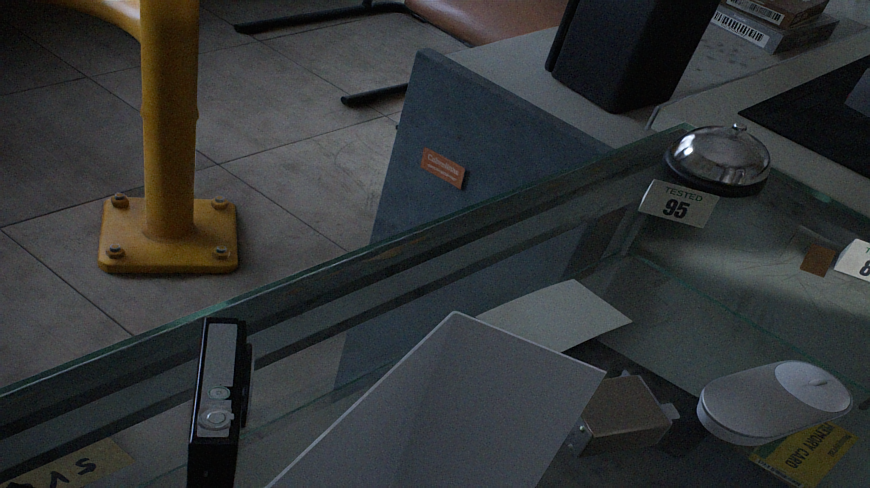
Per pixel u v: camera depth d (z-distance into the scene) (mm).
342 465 267
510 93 1036
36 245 1853
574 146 1000
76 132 2144
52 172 2025
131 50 2446
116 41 2465
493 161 1085
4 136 2085
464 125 1084
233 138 2243
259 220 2038
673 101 939
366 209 2138
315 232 2044
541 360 274
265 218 2047
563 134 1001
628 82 1046
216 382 490
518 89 1083
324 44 2661
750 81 1004
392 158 1191
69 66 2336
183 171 1758
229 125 2279
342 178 2208
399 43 2749
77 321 1729
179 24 1505
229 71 2459
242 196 2088
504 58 1133
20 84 2241
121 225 1899
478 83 1039
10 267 1796
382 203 1250
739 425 595
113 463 507
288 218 2062
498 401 294
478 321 273
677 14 994
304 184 2163
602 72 1059
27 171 2012
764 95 986
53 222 1911
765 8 1275
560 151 1015
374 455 297
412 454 332
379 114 2444
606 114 1079
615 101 1067
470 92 1052
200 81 2398
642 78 1051
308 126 2341
